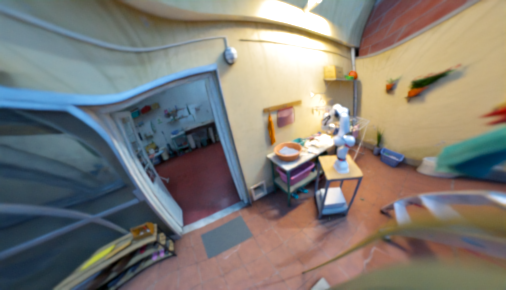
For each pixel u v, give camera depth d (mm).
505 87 1408
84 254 1106
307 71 1792
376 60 1876
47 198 856
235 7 910
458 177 1647
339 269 974
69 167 826
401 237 1082
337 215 1632
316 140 2130
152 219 1413
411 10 1651
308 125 2207
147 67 876
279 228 1687
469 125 1530
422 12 1611
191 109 4638
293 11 1173
